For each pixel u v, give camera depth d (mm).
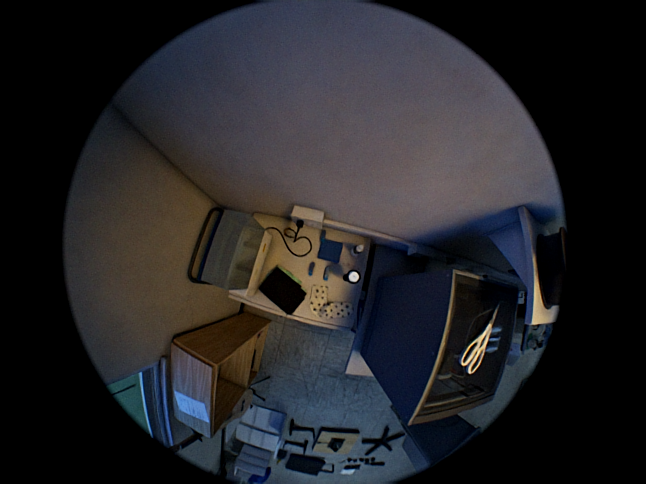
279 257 689
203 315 780
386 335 465
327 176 364
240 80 146
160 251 448
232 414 703
